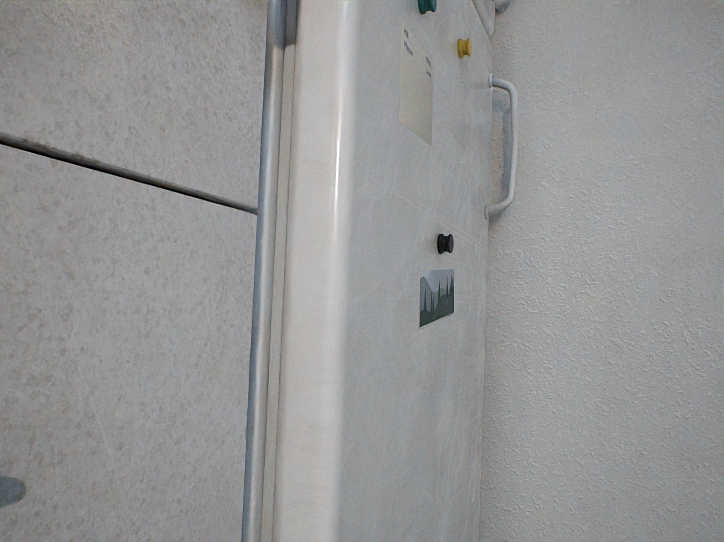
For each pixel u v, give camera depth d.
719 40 0.850
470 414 0.823
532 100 0.943
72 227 0.255
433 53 0.618
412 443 0.577
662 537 0.839
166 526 0.314
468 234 0.789
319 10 0.437
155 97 0.300
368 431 0.469
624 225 0.882
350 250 0.430
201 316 0.338
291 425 0.425
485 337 0.948
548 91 0.935
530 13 0.952
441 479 0.683
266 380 0.449
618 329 0.877
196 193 0.337
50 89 0.244
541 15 0.946
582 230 0.904
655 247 0.865
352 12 0.432
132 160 0.286
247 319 0.381
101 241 0.270
